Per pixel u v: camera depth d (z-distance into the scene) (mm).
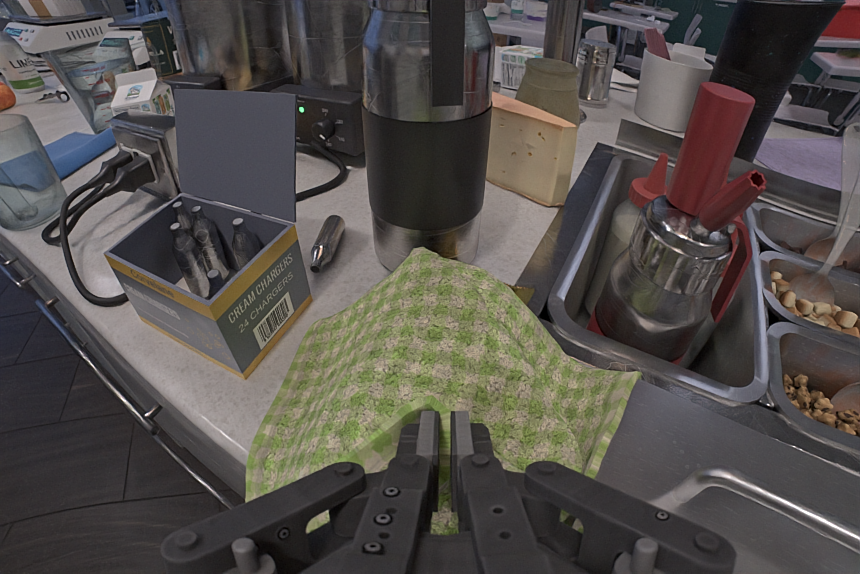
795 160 526
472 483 107
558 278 317
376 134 250
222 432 228
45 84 906
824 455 203
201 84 481
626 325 279
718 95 191
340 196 408
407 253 301
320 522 144
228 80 511
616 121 574
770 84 407
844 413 249
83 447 1056
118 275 253
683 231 231
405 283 239
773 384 239
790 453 170
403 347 204
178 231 259
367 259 340
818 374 276
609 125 560
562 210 390
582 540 93
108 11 1357
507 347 207
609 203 448
